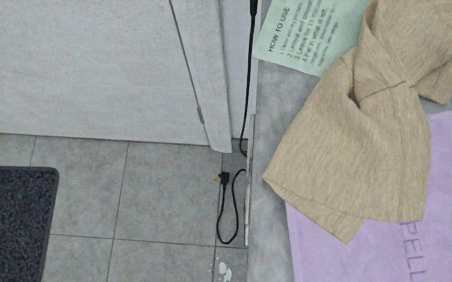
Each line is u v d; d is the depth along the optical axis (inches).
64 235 46.00
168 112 39.17
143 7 23.56
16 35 27.59
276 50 17.82
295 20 17.70
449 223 14.77
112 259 44.98
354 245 14.87
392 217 14.90
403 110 16.16
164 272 44.35
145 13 24.11
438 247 14.69
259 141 16.86
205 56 27.04
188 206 46.52
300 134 15.82
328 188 15.36
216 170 47.74
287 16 17.78
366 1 17.27
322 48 17.46
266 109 17.22
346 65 16.72
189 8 22.32
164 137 46.77
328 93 16.19
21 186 47.86
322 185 15.39
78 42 27.87
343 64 16.64
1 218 46.76
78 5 23.84
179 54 28.42
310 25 17.58
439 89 17.08
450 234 14.63
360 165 15.58
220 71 28.90
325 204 15.19
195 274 44.17
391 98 15.97
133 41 27.22
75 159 48.80
